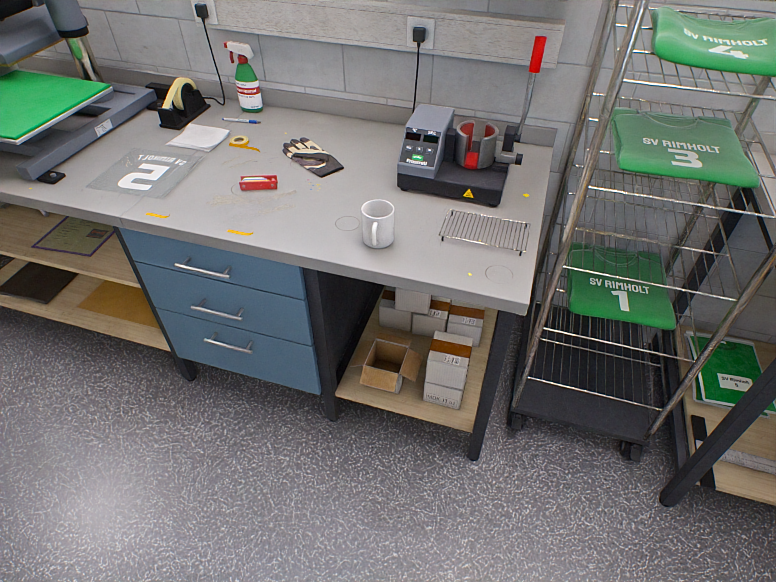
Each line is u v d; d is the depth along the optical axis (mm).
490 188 1375
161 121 1721
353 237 1311
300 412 1870
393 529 1572
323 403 1899
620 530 1576
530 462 1737
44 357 2042
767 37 1061
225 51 1808
